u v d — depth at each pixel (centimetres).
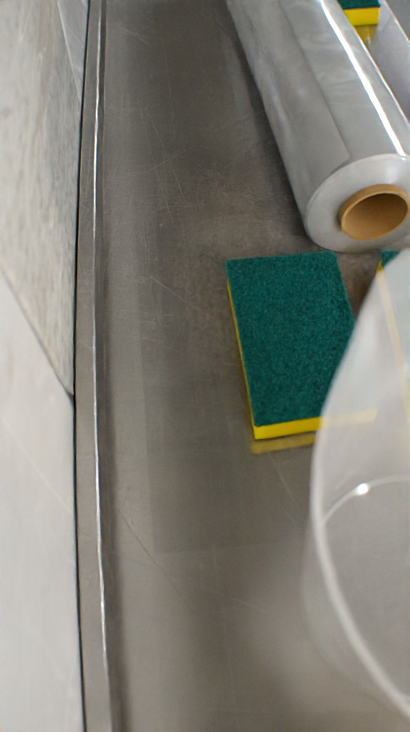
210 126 46.5
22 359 23.3
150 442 34.1
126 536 31.6
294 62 37.9
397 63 50.7
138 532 31.7
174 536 31.6
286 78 38.1
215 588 30.3
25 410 23.0
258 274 36.4
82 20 47.4
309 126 35.5
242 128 46.3
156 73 50.2
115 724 25.5
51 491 25.6
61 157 34.8
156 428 34.5
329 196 34.6
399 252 37.0
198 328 37.6
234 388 35.6
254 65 42.7
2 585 17.9
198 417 34.8
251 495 32.6
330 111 34.7
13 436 21.1
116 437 34.3
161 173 44.1
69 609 25.8
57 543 25.4
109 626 27.8
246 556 31.0
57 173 33.3
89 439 31.1
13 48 24.5
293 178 37.1
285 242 40.7
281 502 32.3
